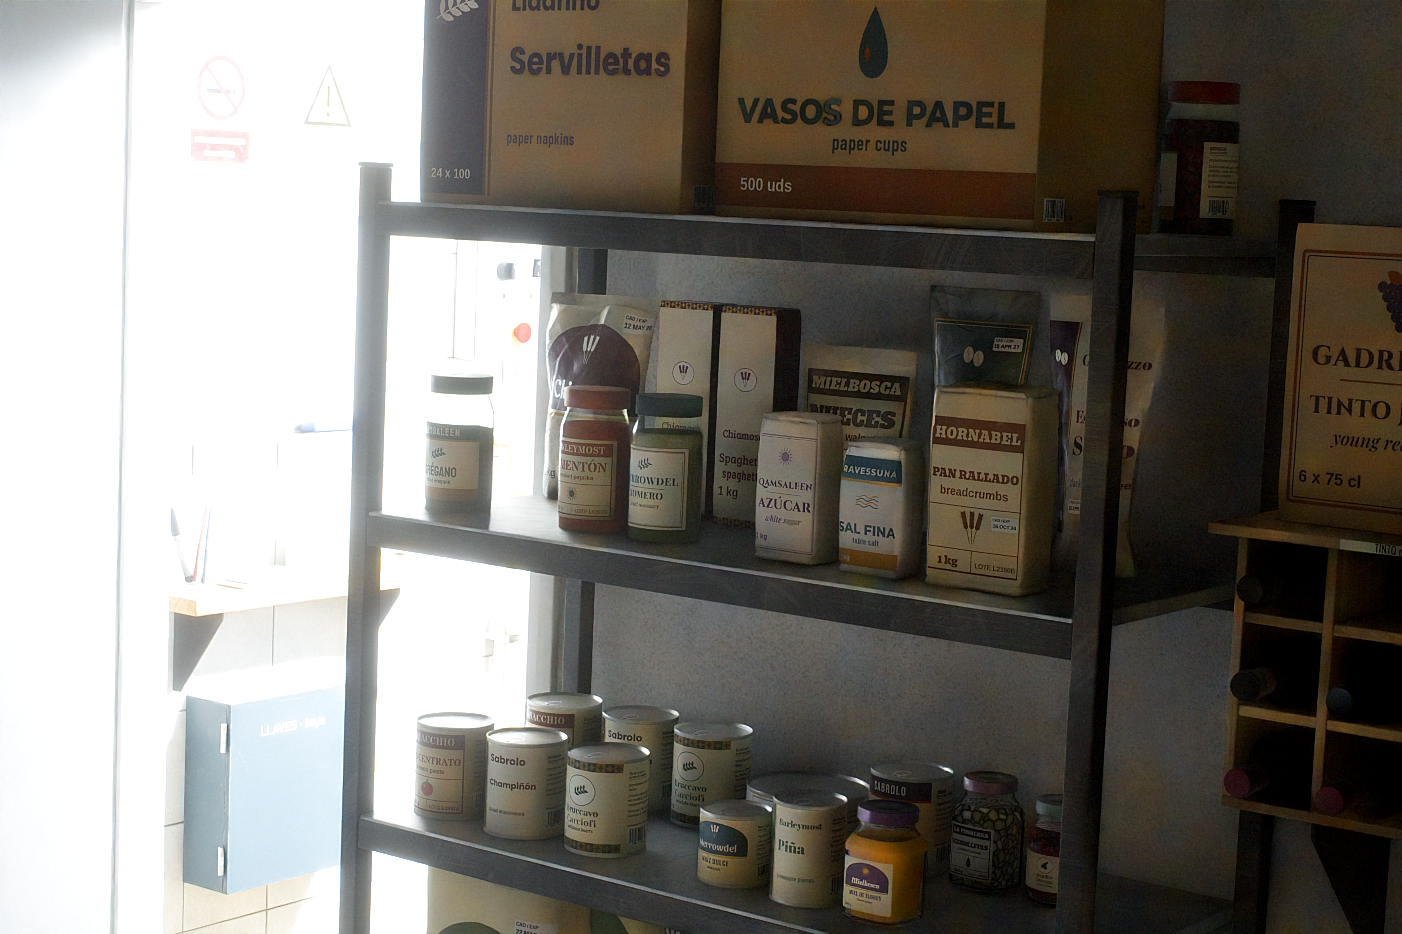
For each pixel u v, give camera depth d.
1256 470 2.920
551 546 2.952
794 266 3.292
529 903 3.115
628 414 3.243
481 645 5.145
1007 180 2.640
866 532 2.766
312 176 4.645
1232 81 2.909
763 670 3.361
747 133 2.841
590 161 2.935
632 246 2.853
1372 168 2.814
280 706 4.551
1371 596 2.706
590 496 3.000
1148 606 2.675
